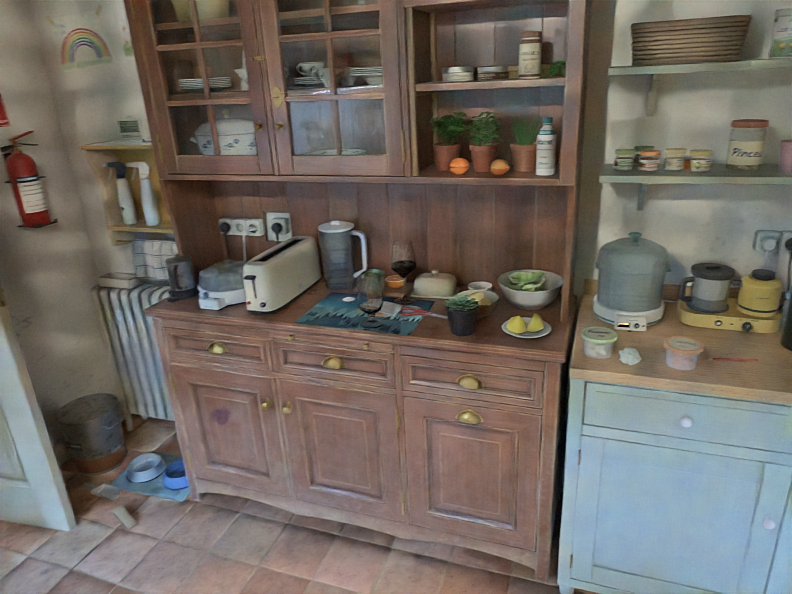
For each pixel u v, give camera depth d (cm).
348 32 174.8
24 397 213.1
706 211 188.5
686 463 160.4
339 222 219.8
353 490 218.3
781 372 151.8
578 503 176.8
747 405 149.0
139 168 248.2
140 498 253.9
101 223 278.4
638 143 188.0
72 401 274.2
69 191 272.7
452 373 185.2
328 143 219.9
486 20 186.2
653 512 170.2
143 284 278.3
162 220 263.8
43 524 238.4
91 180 270.8
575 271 210.0
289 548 222.8
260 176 202.7
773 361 157.3
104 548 227.6
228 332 209.2
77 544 230.3
